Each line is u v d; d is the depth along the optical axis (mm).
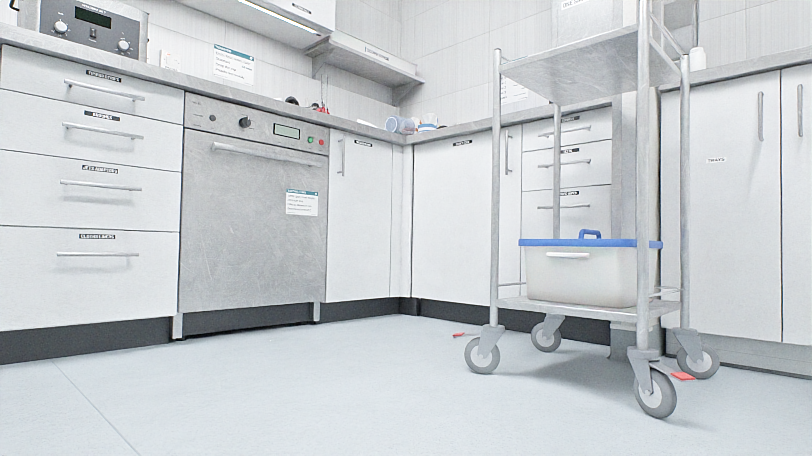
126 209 1382
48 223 1245
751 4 1761
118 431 807
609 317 1010
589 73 1230
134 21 1553
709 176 1355
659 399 909
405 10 3097
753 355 1319
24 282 1207
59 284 1261
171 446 753
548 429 855
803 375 1240
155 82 1446
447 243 2071
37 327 1242
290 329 1834
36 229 1226
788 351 1265
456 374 1220
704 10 1870
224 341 1581
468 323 2059
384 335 1746
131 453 725
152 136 1436
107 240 1345
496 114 1233
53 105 1254
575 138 1669
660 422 901
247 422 861
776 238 1242
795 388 1151
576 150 1664
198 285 1536
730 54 1802
